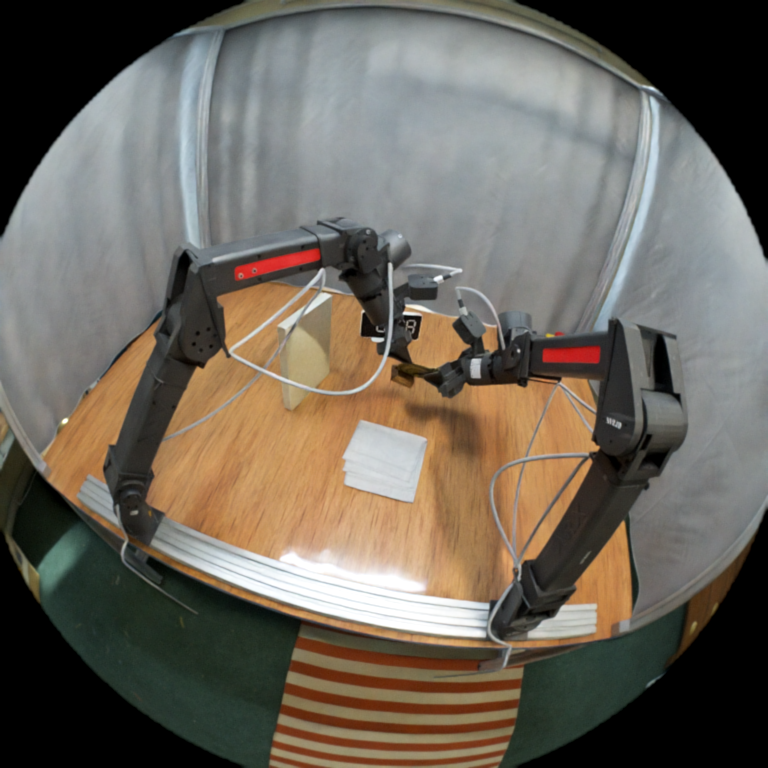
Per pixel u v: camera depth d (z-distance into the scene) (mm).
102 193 554
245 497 585
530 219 862
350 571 514
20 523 871
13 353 397
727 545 253
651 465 251
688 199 465
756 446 260
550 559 337
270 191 945
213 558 464
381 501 618
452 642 435
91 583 899
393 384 848
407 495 626
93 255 616
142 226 769
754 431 273
